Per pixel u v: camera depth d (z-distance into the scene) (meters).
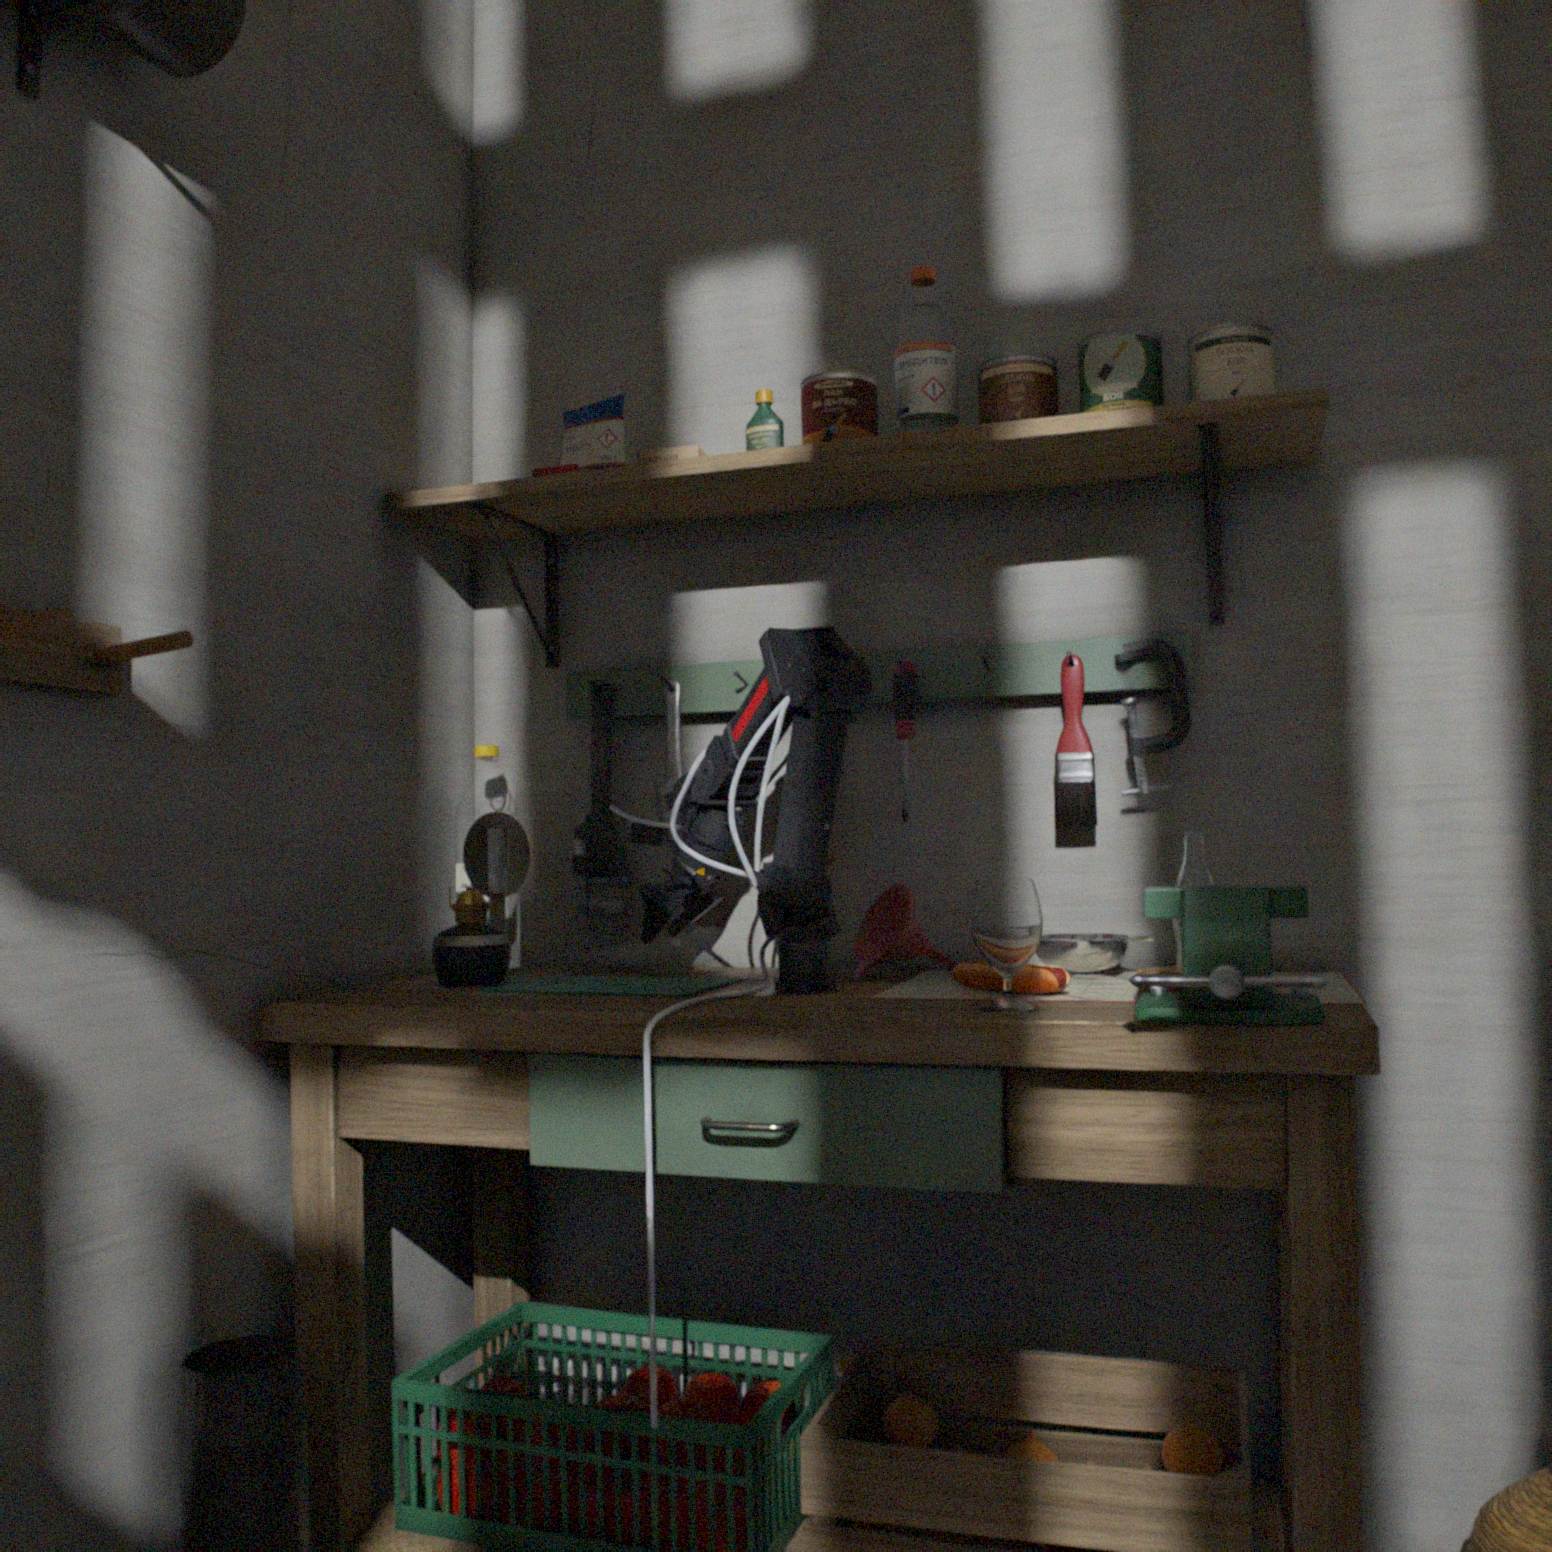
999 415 1.674
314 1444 1.558
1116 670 1.747
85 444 1.368
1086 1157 1.307
